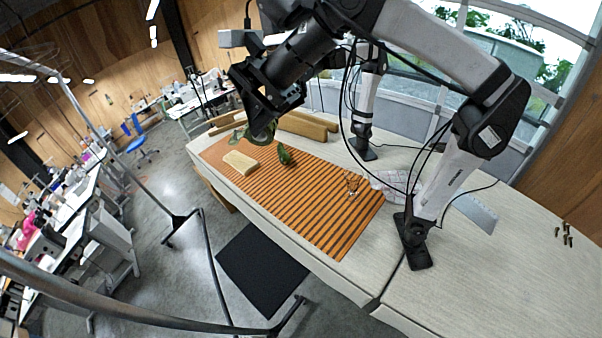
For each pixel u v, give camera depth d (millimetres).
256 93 216
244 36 174
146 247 1405
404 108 2058
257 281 1261
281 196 643
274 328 879
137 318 200
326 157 781
